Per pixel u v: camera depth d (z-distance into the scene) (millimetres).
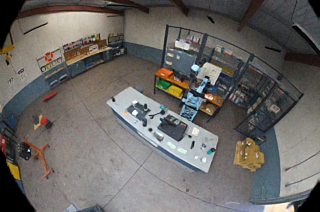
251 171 1715
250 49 2666
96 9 3028
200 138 1597
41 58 1858
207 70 2441
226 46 3218
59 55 2764
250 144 2137
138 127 1604
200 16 3021
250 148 1901
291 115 1236
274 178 868
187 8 2847
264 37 2024
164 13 3659
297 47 929
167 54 2835
